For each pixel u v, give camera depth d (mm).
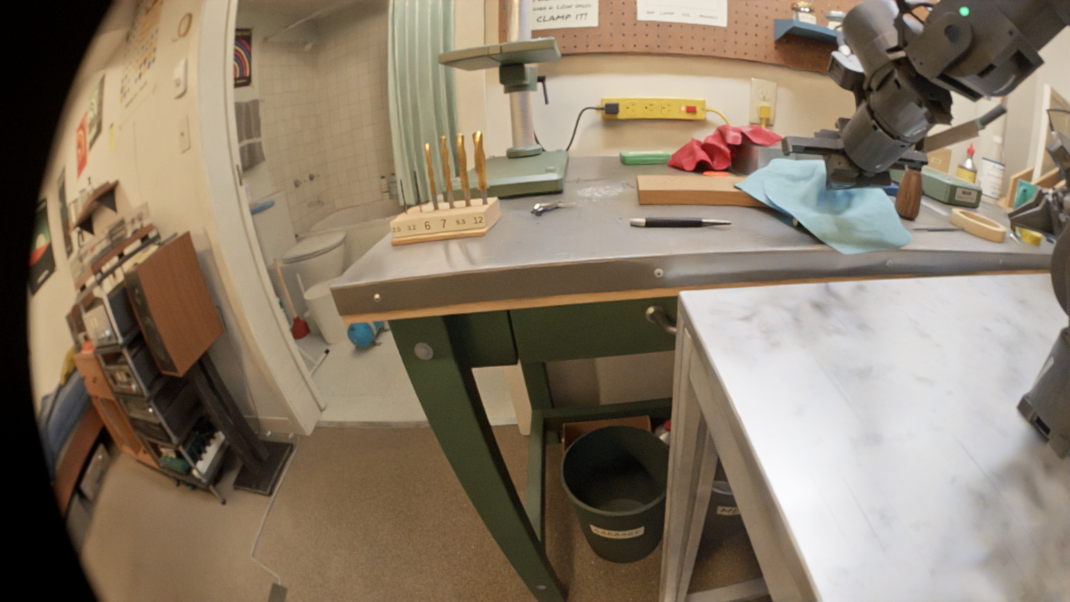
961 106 882
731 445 204
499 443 1182
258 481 800
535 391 1073
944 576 99
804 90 825
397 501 929
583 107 777
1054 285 136
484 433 424
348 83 2017
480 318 383
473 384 409
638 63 744
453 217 346
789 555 129
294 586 572
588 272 305
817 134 323
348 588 641
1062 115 584
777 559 144
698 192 438
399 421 1213
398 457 1076
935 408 183
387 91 2156
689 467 358
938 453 155
